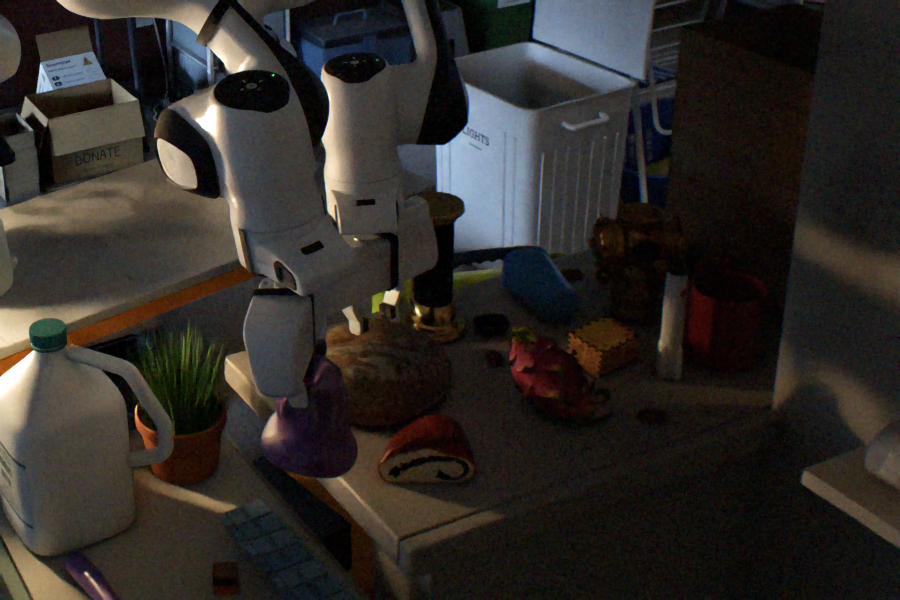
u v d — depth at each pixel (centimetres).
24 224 201.1
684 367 156.9
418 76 150.9
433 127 150.3
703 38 168.2
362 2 538.0
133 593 143.9
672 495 147.1
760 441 146.4
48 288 181.6
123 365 145.7
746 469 150.5
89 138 438.9
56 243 194.2
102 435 147.0
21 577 148.5
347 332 157.7
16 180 433.9
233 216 121.3
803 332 141.8
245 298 362.5
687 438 144.5
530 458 143.7
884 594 139.1
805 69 176.8
